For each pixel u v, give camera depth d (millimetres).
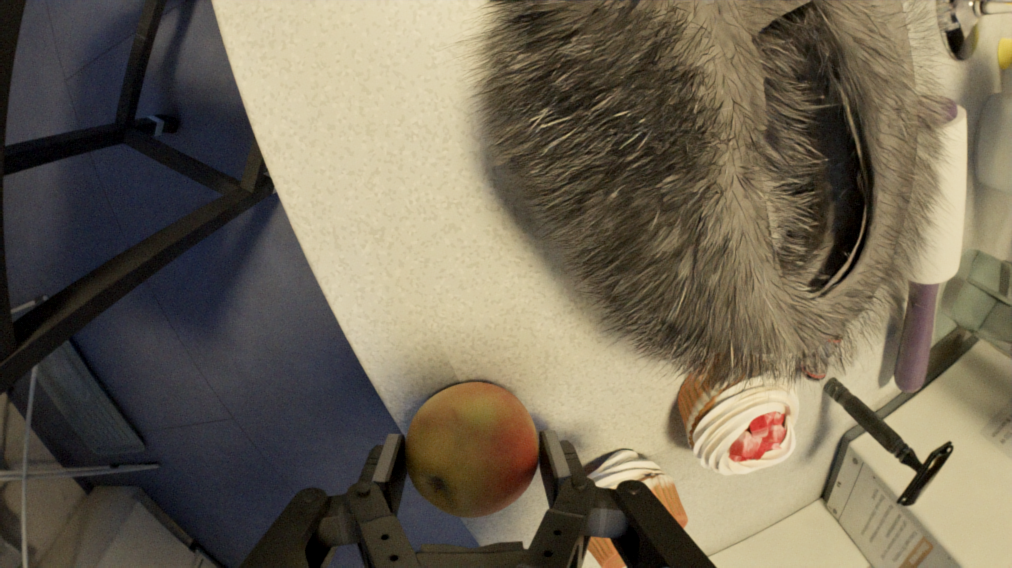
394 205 163
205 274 970
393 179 160
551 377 196
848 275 123
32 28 698
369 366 183
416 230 166
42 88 752
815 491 285
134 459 1146
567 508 114
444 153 159
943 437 199
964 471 167
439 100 153
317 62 143
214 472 1185
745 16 76
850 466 242
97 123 813
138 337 999
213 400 1089
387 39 144
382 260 169
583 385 200
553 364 193
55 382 1010
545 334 188
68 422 1070
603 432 212
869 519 214
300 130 150
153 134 763
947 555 131
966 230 217
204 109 854
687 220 88
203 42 809
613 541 118
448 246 170
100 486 1184
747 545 282
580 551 103
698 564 83
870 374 241
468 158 161
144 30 607
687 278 103
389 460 141
